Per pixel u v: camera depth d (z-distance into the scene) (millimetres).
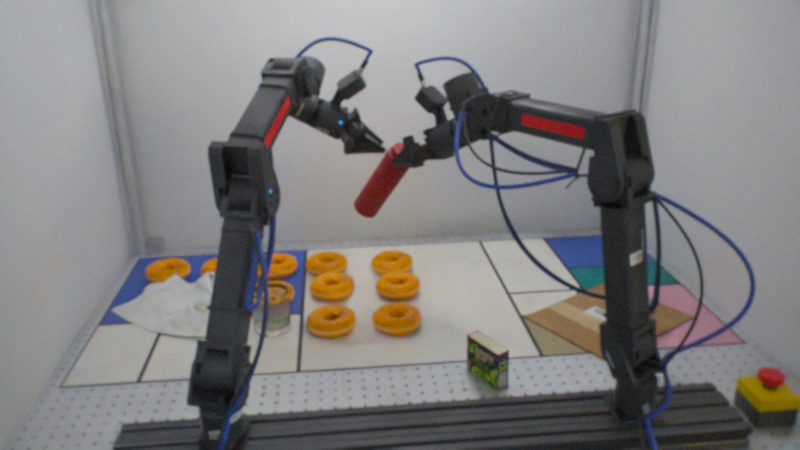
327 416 1089
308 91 1191
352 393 1208
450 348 1341
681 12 1578
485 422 1074
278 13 1641
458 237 1873
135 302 1531
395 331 1367
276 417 1083
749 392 1118
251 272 1006
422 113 1761
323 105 1244
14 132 1167
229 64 1672
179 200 1781
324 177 1796
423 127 1774
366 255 1765
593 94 1787
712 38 1455
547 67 1750
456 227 1883
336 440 1030
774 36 1253
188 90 1684
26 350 1174
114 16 1608
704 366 1274
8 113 1149
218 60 1666
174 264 1652
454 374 1259
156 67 1658
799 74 1190
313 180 1796
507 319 1445
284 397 1200
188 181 1765
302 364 1295
